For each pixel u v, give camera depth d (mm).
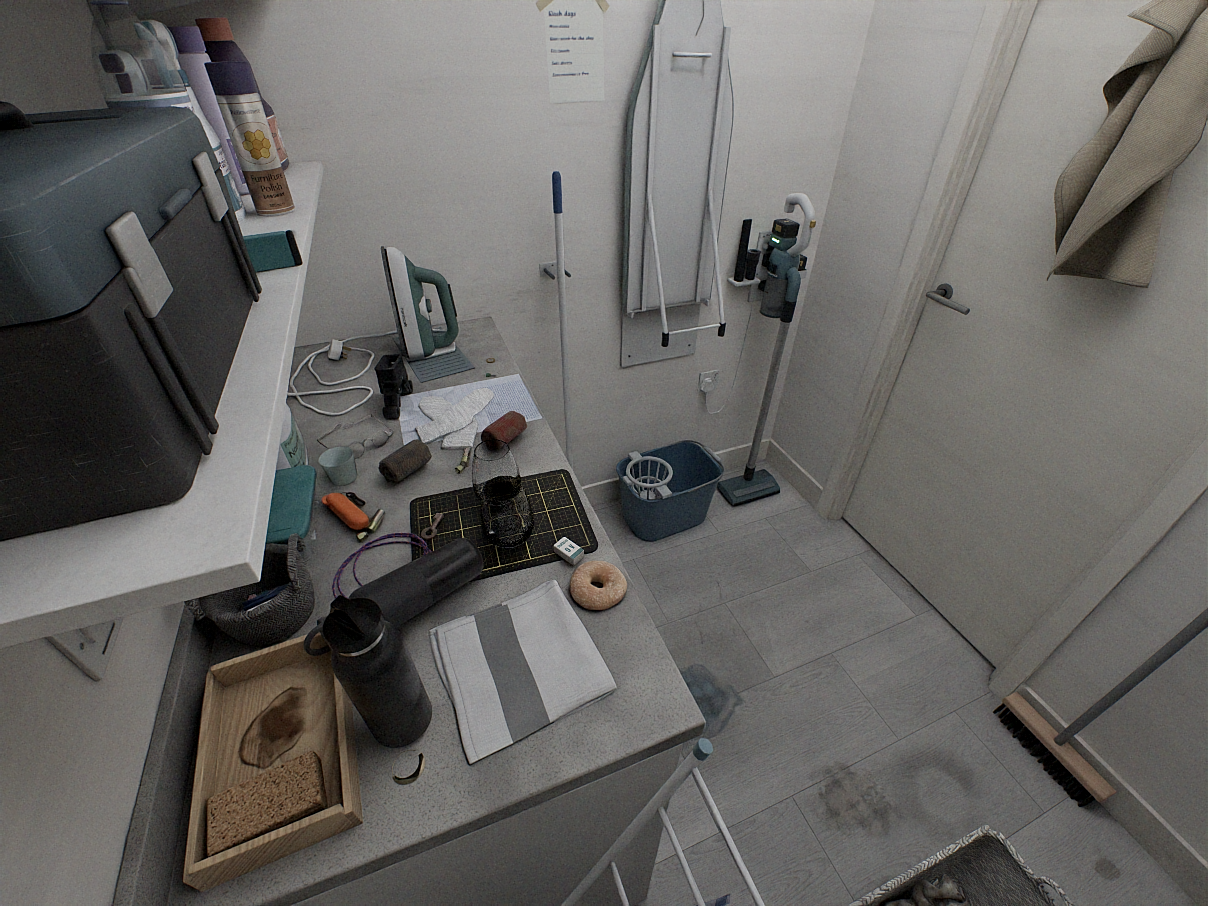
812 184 1748
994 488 1538
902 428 1805
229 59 943
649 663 723
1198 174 983
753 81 1481
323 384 1281
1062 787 1393
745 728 1525
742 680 1640
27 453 268
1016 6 1155
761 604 1862
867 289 1741
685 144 1461
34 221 225
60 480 283
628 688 694
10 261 221
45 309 235
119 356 270
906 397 1760
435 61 1191
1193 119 908
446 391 1263
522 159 1382
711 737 1505
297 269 640
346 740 600
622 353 1849
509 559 859
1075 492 1331
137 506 310
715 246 1596
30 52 633
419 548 875
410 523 920
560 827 692
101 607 267
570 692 680
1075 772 1342
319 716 650
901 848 1289
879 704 1580
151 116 414
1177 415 1102
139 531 301
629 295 1675
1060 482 1361
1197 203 995
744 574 1965
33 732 430
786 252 1719
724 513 2216
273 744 623
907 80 1438
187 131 451
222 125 872
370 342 1460
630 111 1366
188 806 575
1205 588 1074
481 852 642
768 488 2283
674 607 1850
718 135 1468
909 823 1332
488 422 1164
